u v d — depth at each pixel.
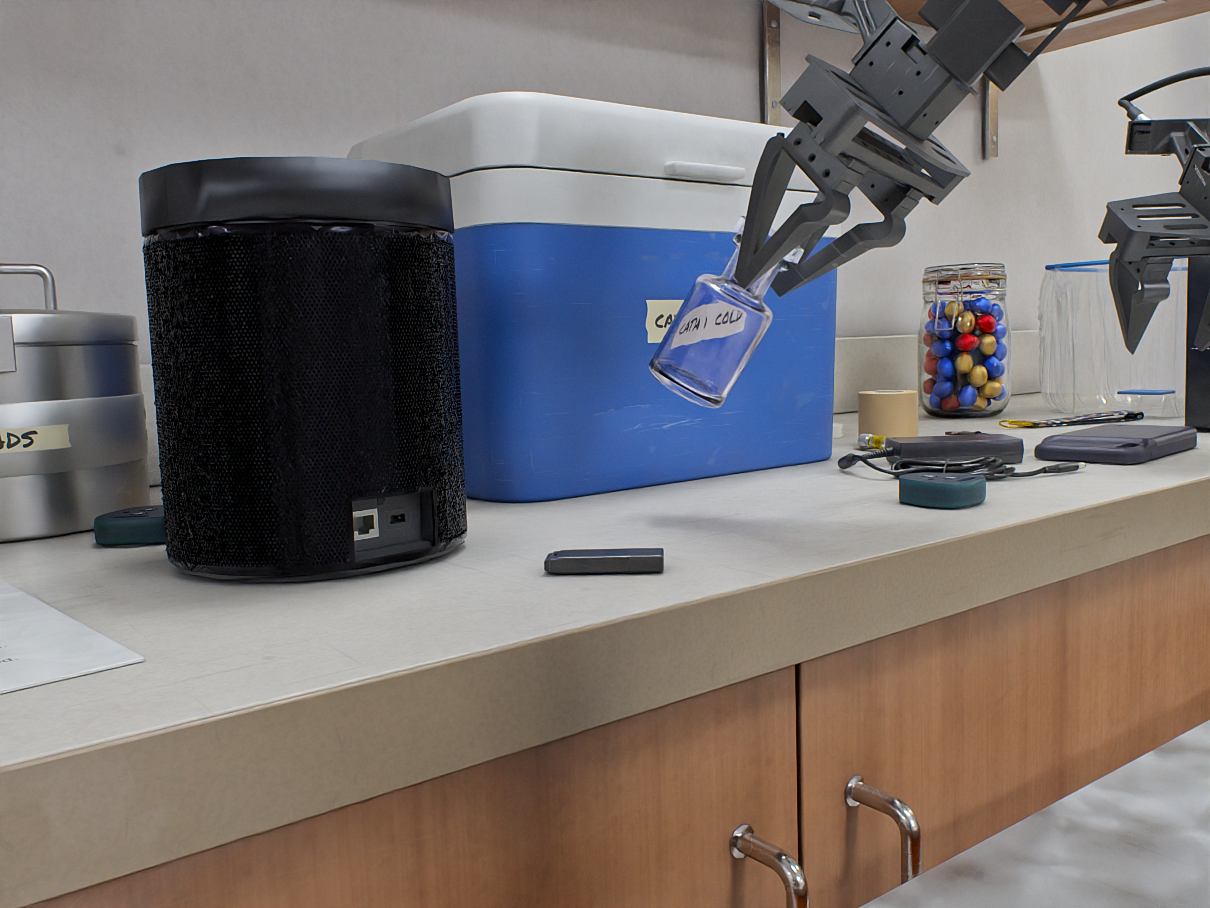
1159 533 0.665
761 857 0.458
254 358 0.458
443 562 0.511
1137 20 1.442
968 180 1.533
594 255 0.698
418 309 0.489
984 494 0.626
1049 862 0.449
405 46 0.976
